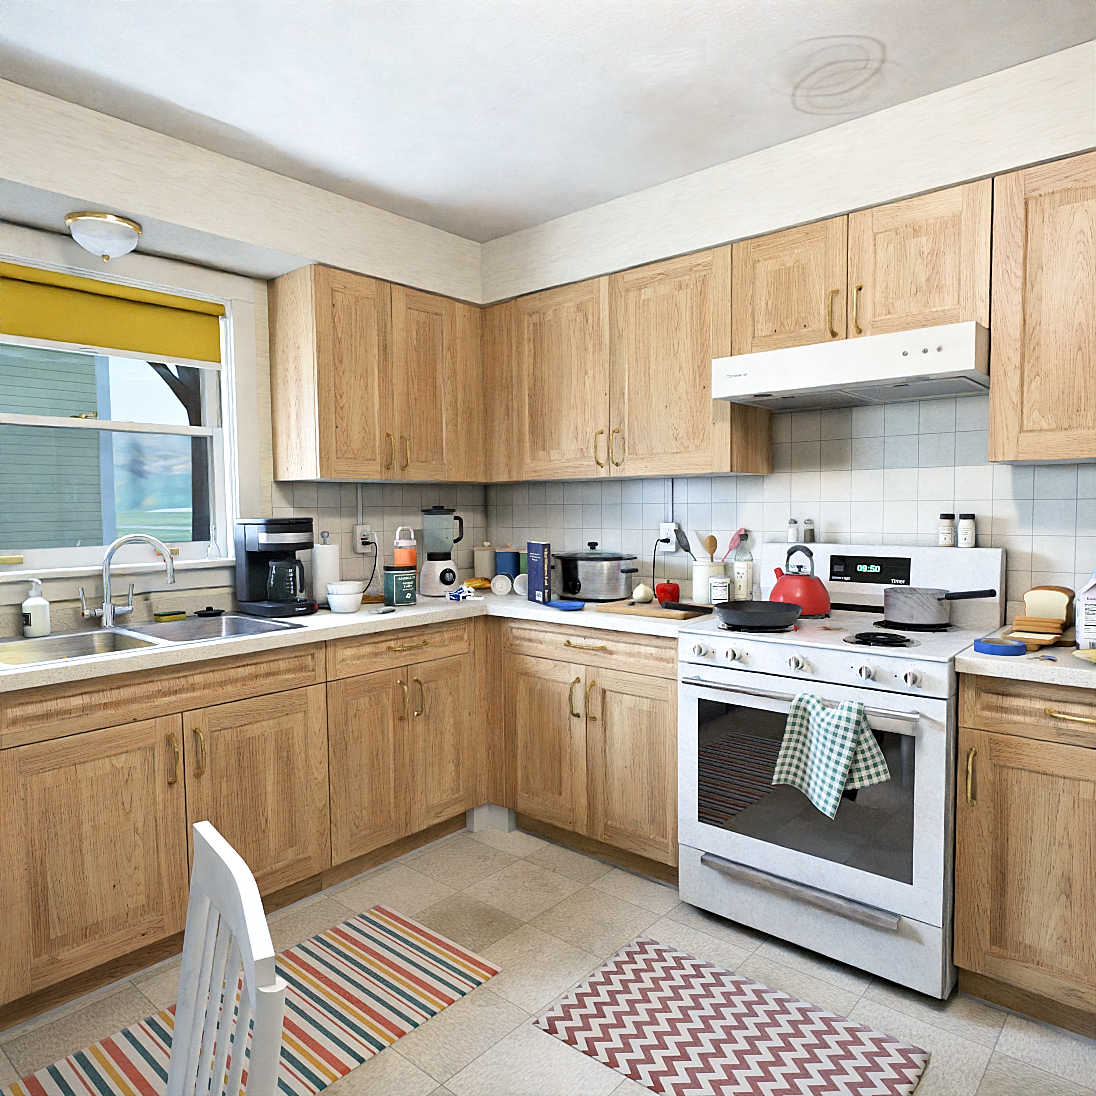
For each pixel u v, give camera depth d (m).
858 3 1.729
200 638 2.626
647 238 2.734
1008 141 1.999
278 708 2.356
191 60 1.921
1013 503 2.328
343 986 2.063
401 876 2.684
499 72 1.989
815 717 2.002
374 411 2.931
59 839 1.916
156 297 2.574
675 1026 1.891
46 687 1.883
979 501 2.389
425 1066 1.773
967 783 1.869
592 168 2.565
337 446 2.813
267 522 2.619
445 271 3.137
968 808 1.912
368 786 2.620
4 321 2.287
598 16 1.765
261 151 2.416
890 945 1.987
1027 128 1.970
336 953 2.216
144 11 1.729
